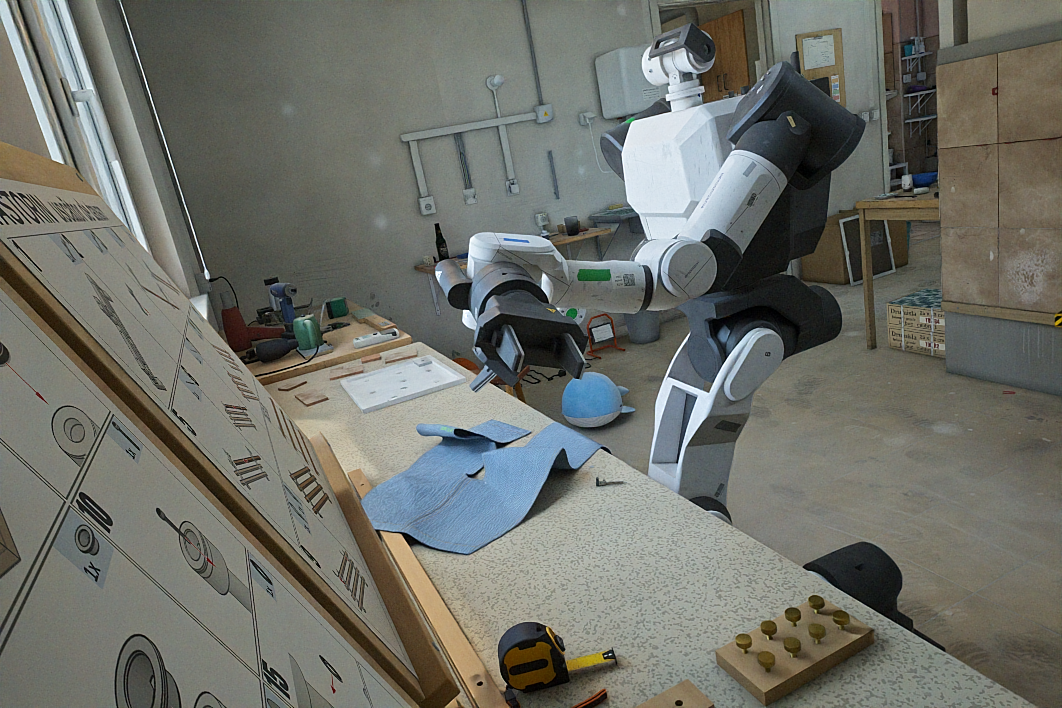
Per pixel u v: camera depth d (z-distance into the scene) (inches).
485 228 169.38
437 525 42.76
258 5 141.49
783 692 25.87
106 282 14.71
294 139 148.49
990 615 69.28
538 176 172.74
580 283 36.50
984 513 85.25
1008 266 111.70
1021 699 23.92
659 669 28.35
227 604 7.79
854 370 136.54
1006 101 105.18
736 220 37.53
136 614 5.82
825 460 104.87
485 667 30.36
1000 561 76.50
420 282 165.03
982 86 107.69
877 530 85.96
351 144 153.40
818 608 28.49
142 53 134.81
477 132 164.53
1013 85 103.70
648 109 54.14
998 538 80.27
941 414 112.13
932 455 100.53
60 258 12.54
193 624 6.65
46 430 6.83
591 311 185.45
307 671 8.56
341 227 155.51
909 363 134.78
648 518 39.55
